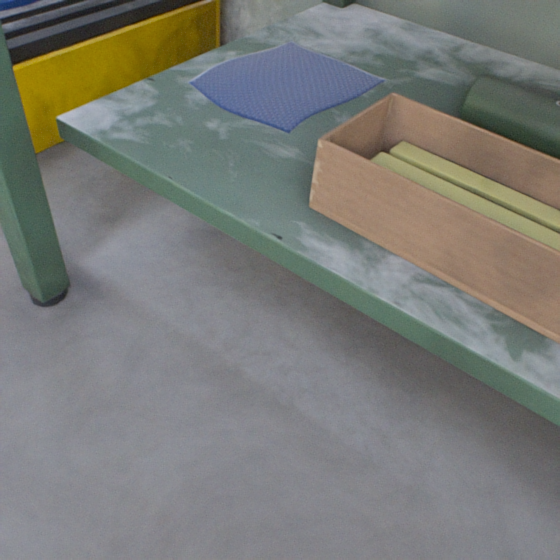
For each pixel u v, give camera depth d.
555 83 0.724
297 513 0.503
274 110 0.618
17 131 0.507
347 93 0.660
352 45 0.764
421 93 0.675
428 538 0.496
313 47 0.750
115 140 0.553
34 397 0.568
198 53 1.058
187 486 0.514
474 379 0.624
